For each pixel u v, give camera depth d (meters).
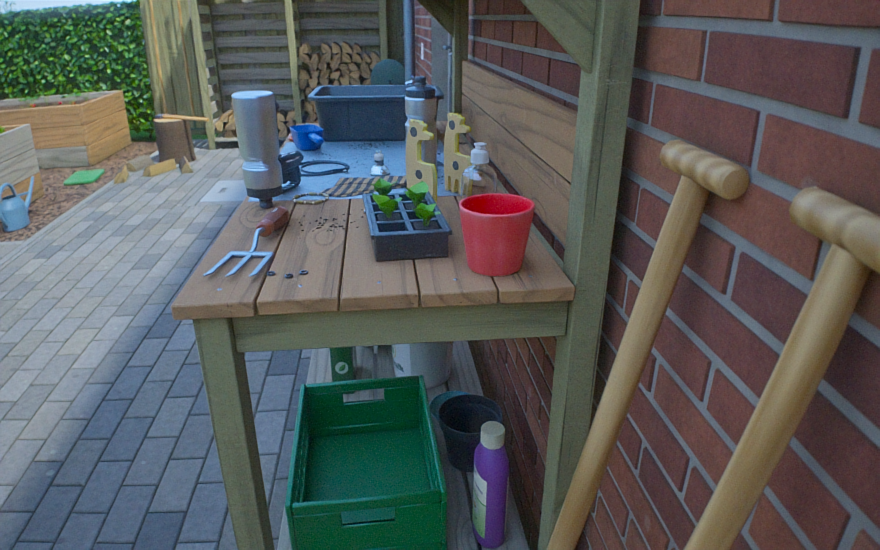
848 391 0.408
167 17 5.969
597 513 0.952
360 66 5.990
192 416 1.977
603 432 0.687
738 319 0.557
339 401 1.467
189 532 1.521
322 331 0.824
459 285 0.810
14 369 2.224
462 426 1.481
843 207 0.385
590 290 0.820
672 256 0.602
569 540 0.747
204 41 5.747
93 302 2.772
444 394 1.653
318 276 0.840
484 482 1.137
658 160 0.697
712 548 0.465
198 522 1.553
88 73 6.083
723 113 0.561
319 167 1.447
